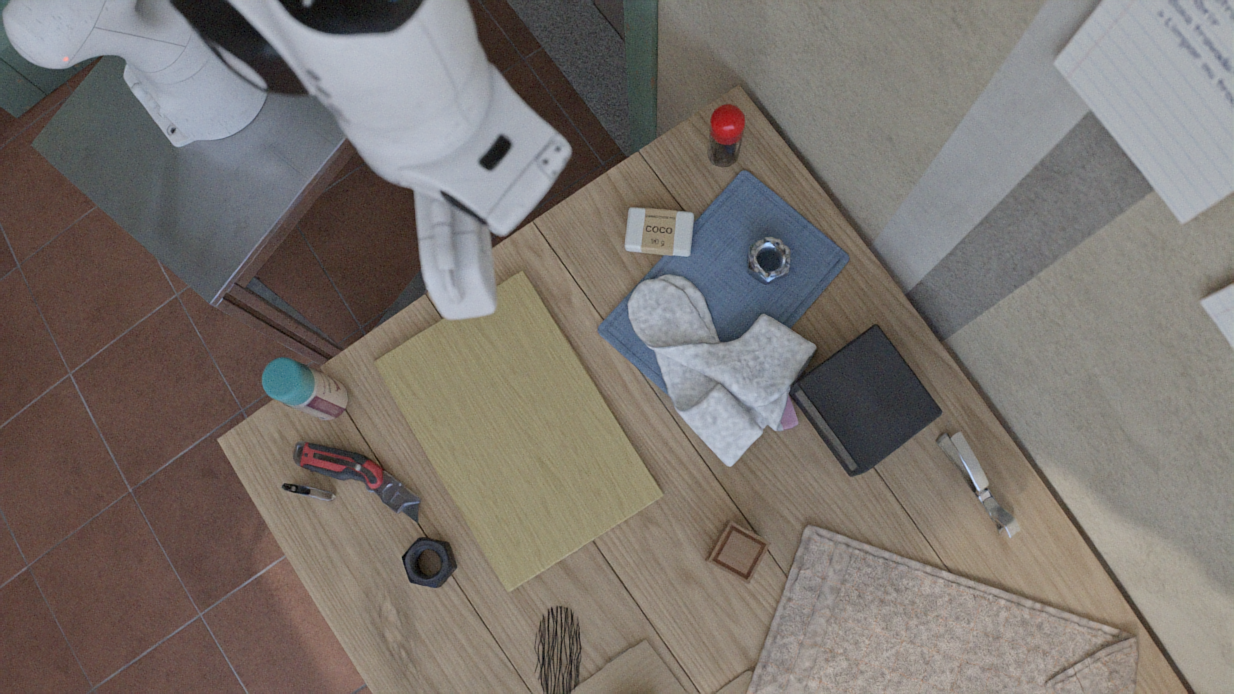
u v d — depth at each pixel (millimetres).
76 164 1273
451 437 1113
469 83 512
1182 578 923
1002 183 816
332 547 1102
